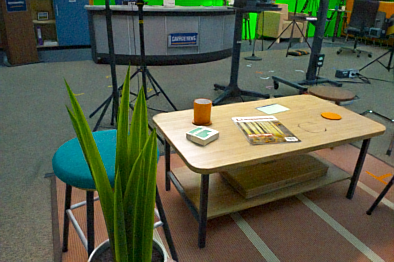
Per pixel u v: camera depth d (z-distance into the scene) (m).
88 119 2.446
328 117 1.441
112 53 1.815
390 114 2.751
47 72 3.783
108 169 0.842
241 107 1.559
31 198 1.505
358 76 3.844
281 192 1.375
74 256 1.179
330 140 1.225
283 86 3.486
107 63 4.296
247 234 1.315
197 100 1.349
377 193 1.609
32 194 1.535
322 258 1.201
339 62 4.873
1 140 2.068
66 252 1.196
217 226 1.354
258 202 1.304
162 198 1.525
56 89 3.150
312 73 3.161
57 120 2.410
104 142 0.978
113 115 2.212
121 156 0.480
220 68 4.257
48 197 1.518
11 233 1.278
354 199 1.560
